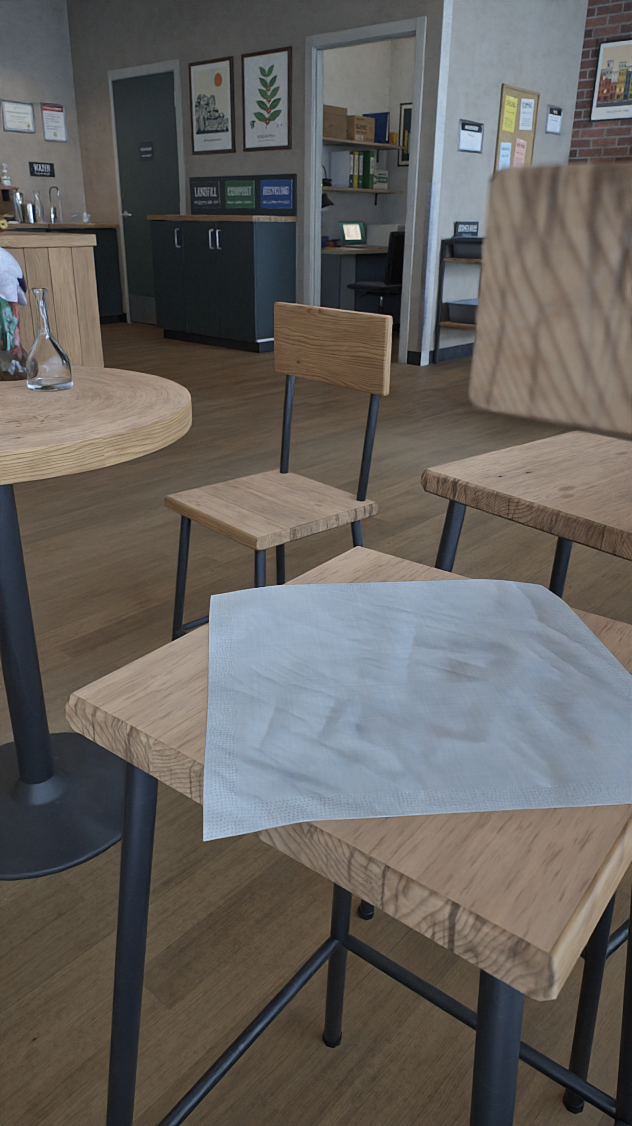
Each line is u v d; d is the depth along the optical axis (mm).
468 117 5475
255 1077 1001
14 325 1310
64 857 1322
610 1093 988
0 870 1295
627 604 2250
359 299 7952
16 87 7117
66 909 1241
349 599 616
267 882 1295
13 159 7270
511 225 146
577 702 487
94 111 7415
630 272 135
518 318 151
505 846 376
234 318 6328
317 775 420
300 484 1747
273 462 3516
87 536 2682
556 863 366
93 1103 970
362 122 7065
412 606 606
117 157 7394
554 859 369
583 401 147
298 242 6280
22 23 7007
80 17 7170
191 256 6445
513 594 627
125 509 2933
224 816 399
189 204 6952
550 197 140
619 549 767
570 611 601
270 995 1107
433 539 2691
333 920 913
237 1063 1018
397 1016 1080
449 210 5605
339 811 395
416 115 5296
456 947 348
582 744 448
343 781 416
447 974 1141
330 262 6879
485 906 343
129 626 2098
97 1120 952
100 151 7524
